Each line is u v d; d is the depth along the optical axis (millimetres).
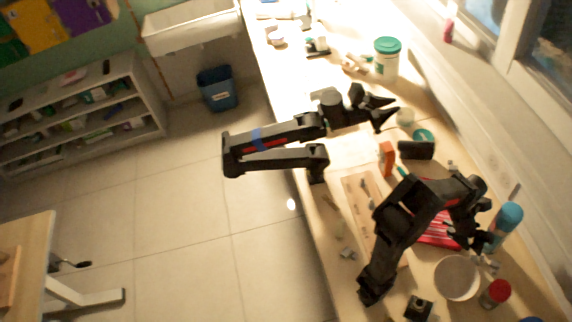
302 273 1777
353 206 1062
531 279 846
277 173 2190
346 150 1226
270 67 1580
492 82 958
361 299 887
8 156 2345
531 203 804
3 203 2414
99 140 2520
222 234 1985
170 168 2349
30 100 2110
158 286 1838
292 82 1492
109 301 1769
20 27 1727
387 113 961
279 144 986
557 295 798
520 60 859
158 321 1713
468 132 1046
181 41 1975
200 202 2142
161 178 2308
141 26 2147
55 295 1602
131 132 2509
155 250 1980
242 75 2683
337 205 1100
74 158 2466
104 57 2239
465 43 1086
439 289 862
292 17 1802
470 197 746
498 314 812
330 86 1397
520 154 798
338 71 1494
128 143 2520
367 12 1597
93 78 2099
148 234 2054
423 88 1352
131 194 2263
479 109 1005
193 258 1917
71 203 2298
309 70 1478
